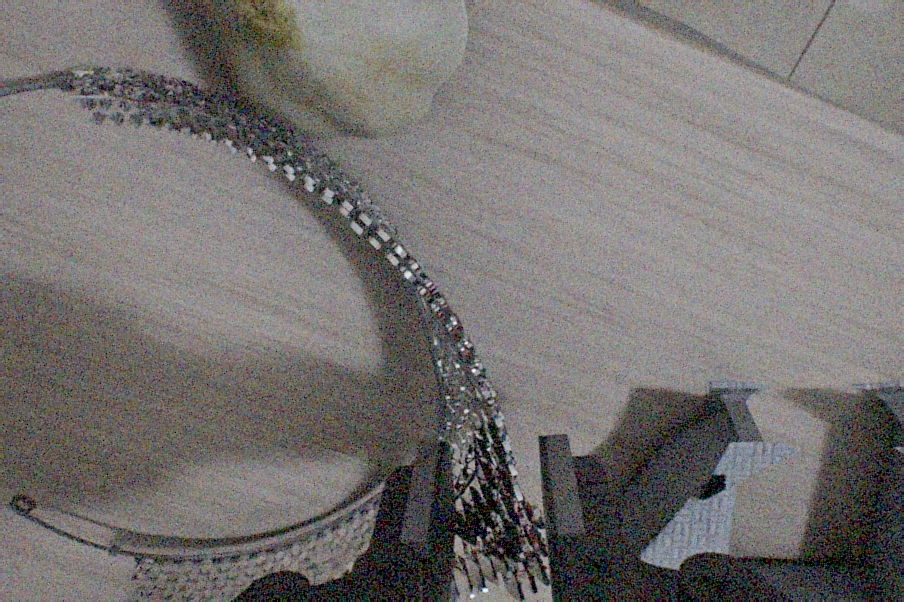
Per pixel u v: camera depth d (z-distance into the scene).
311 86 0.118
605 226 0.160
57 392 0.195
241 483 0.205
